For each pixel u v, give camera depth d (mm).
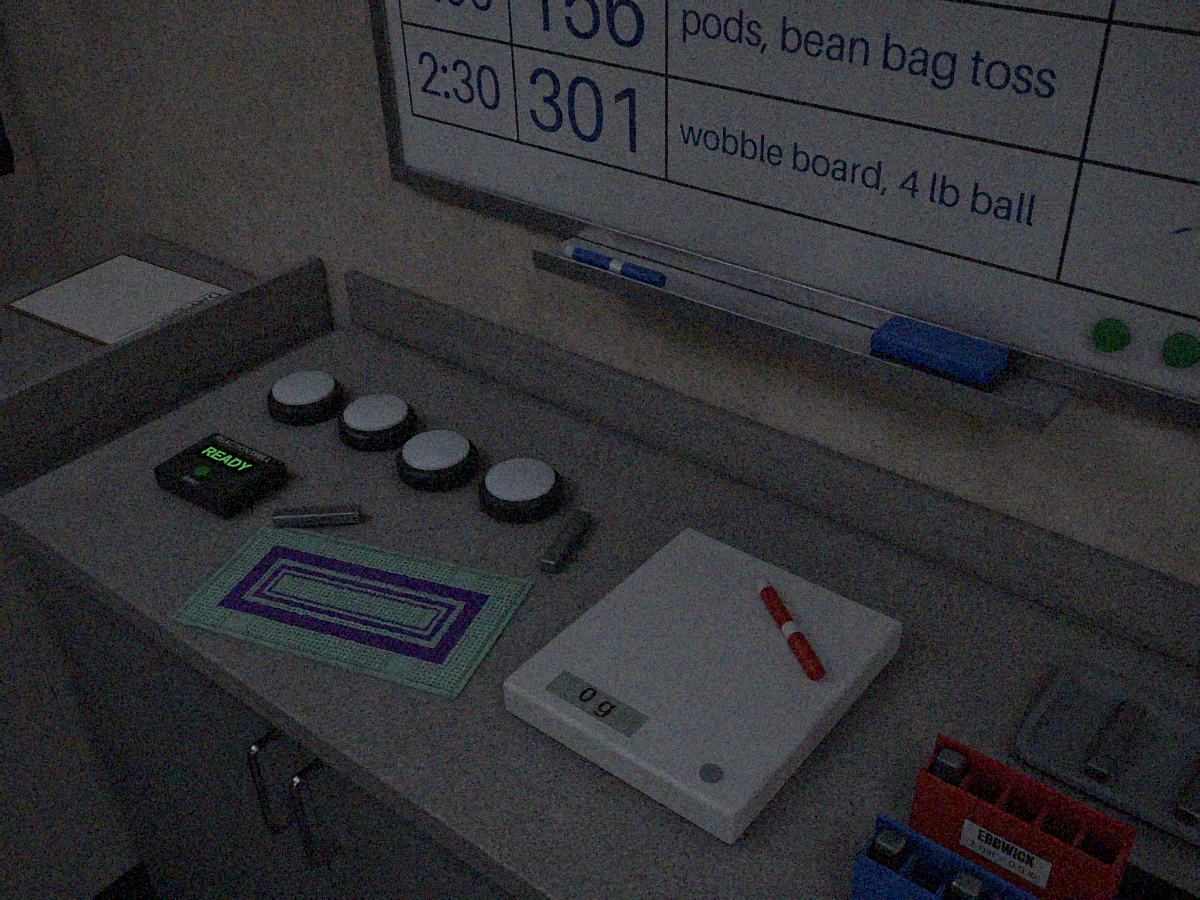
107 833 1879
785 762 1037
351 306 1798
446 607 1264
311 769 1199
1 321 1854
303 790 1277
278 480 1454
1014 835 918
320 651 1214
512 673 1128
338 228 1769
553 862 998
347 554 1344
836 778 1063
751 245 1269
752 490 1428
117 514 1425
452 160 1506
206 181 1940
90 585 1347
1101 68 966
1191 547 1133
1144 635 1183
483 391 1637
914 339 1129
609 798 1052
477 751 1101
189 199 1999
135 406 1655
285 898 1485
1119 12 938
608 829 1025
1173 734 1089
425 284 1697
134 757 1625
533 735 1116
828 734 1106
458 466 1442
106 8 1896
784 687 1102
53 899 1838
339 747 1111
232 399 1638
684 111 1245
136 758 1621
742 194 1246
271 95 1725
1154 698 1108
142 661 1421
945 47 1039
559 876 987
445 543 1360
